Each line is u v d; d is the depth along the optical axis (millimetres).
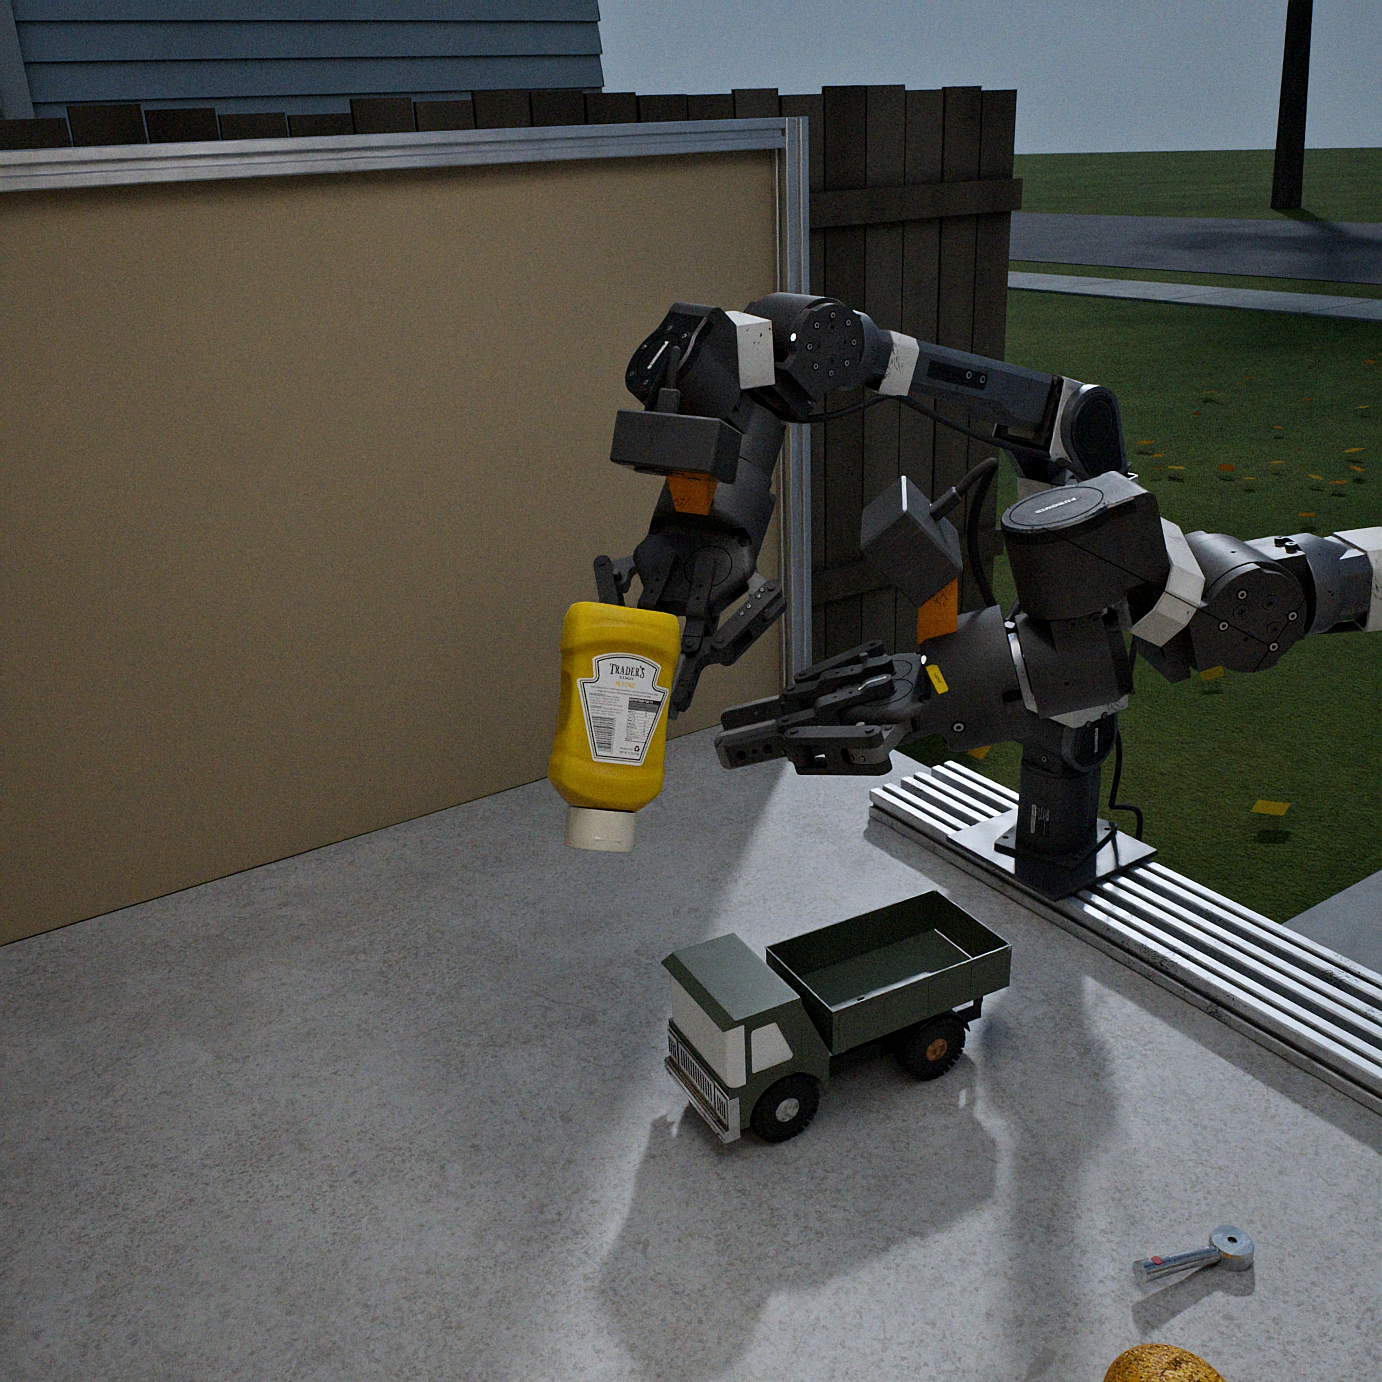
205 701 1249
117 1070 1041
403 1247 860
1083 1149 914
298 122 2831
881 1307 799
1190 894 1153
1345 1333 766
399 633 1337
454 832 1381
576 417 1369
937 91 3736
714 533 847
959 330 4057
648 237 1350
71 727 1189
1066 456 1028
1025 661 695
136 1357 788
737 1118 904
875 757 687
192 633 1222
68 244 1068
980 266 4025
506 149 1217
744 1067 892
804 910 1213
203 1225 885
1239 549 692
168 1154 950
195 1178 926
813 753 736
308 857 1345
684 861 1304
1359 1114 933
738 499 838
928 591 678
